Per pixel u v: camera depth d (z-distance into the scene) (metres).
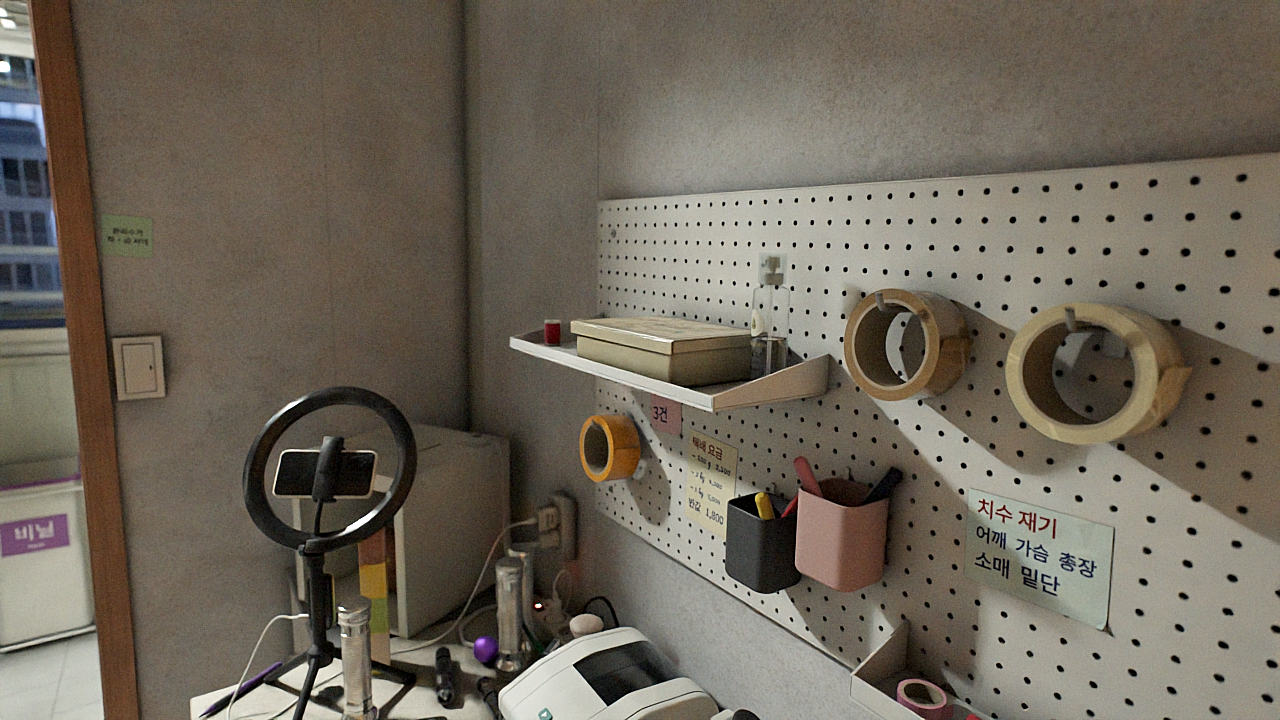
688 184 0.983
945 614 0.673
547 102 1.309
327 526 1.445
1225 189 0.477
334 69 1.484
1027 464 0.598
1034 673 0.606
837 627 0.786
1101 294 0.542
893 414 0.707
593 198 1.196
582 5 1.184
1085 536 0.563
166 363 1.379
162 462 1.396
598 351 0.871
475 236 1.647
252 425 1.480
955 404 0.650
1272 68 0.470
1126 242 0.526
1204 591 0.502
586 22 1.177
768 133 0.850
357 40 1.502
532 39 1.343
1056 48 0.576
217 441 1.447
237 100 1.391
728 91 0.903
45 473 2.592
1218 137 0.494
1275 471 0.466
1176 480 0.511
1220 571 0.494
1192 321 0.496
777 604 0.863
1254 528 0.477
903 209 0.681
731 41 0.892
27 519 2.396
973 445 0.638
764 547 0.776
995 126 0.622
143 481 1.383
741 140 0.889
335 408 1.572
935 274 0.658
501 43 1.459
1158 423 0.500
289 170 1.459
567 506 1.307
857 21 0.733
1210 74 0.496
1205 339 0.491
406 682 1.141
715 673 1.008
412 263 1.630
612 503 1.174
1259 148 0.477
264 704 1.084
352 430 1.599
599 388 1.183
